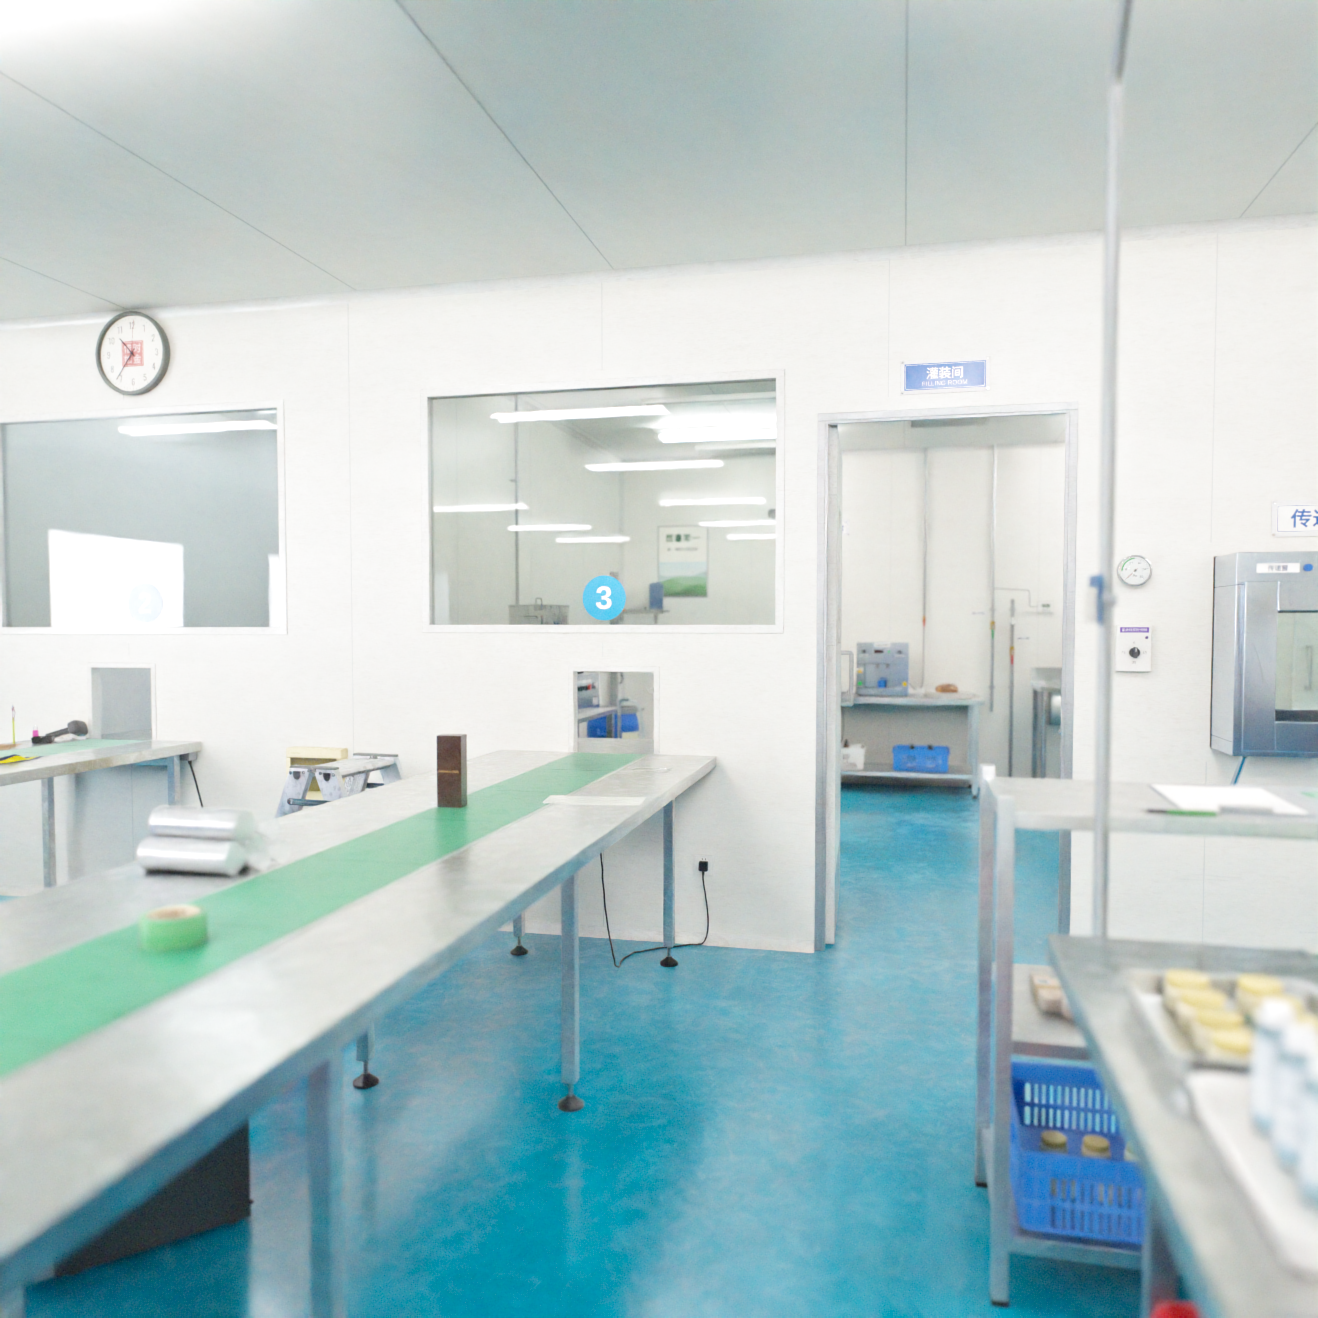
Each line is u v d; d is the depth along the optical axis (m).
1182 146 3.096
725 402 6.637
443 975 3.821
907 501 8.372
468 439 5.816
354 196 3.455
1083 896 3.881
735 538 8.704
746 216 3.624
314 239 3.839
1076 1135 2.308
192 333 4.650
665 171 3.265
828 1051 3.137
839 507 4.537
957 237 3.821
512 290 4.298
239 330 4.595
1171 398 3.744
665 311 4.154
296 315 4.529
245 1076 1.204
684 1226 2.223
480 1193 2.352
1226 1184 0.970
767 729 4.128
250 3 2.384
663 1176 2.425
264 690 4.639
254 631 4.632
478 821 2.766
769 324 4.062
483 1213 2.272
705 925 4.219
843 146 3.096
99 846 4.874
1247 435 3.692
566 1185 2.386
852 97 2.809
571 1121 2.694
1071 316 3.809
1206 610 3.745
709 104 2.846
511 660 4.365
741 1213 2.272
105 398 4.767
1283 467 3.670
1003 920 1.928
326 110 2.879
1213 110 2.880
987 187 3.385
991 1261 1.971
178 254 3.993
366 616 4.510
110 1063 1.240
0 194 3.438
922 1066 3.030
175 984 1.507
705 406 6.758
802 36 2.518
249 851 2.234
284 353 4.549
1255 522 3.697
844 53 2.593
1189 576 3.754
